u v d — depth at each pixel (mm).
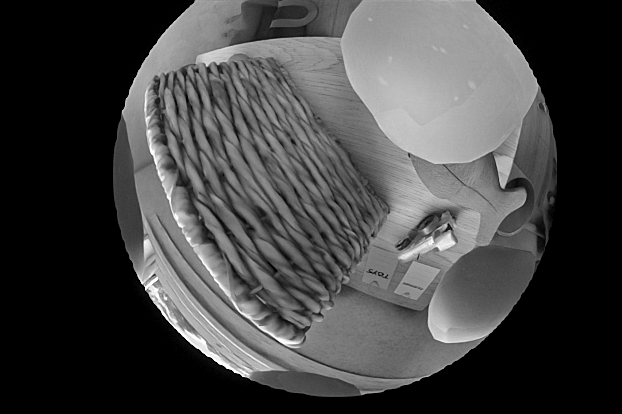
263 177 208
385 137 304
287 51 323
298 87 339
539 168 640
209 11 657
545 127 520
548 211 560
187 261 415
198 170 164
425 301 371
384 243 368
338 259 221
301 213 219
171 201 127
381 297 423
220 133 200
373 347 313
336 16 923
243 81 250
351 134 327
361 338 338
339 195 270
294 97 314
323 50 296
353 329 360
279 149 241
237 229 157
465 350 213
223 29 869
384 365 259
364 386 185
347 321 380
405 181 312
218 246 144
